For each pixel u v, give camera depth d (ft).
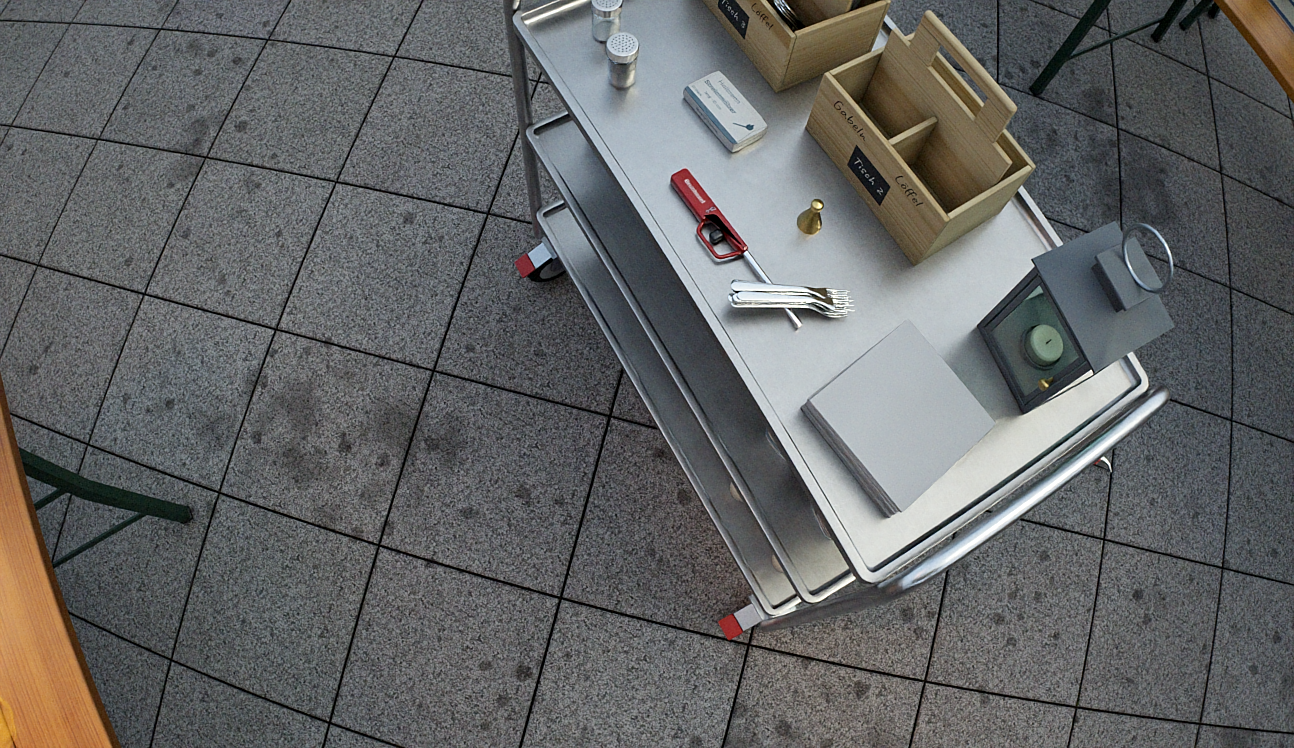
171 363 6.444
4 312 6.551
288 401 6.373
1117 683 5.838
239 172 6.948
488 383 6.457
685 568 6.086
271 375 6.429
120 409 6.325
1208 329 6.726
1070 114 7.330
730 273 3.612
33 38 7.485
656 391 5.523
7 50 7.451
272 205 6.854
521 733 5.740
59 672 3.353
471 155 7.004
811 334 3.542
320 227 6.798
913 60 3.330
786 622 4.732
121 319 6.548
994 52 7.502
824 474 3.376
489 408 6.391
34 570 3.485
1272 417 6.497
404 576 6.028
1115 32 7.709
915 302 3.596
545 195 6.904
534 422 6.368
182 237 6.766
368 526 6.121
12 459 3.638
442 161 6.984
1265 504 6.259
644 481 6.259
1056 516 6.225
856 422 3.288
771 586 5.185
